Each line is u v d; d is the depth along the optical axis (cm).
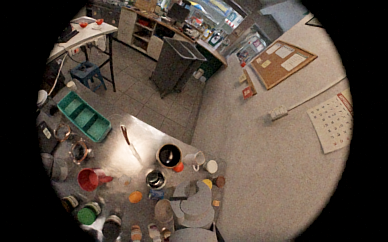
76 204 11.5
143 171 36.1
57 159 14.0
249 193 40.1
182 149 52.1
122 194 26.4
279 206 23.5
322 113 23.8
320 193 12.2
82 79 57.6
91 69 65.1
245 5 179.4
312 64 32.0
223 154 76.3
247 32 262.9
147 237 20.7
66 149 18.9
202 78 269.2
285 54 55.4
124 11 92.4
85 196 16.7
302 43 39.8
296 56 44.3
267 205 28.3
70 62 73.4
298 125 34.9
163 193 35.0
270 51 75.8
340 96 15.0
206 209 9.9
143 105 135.3
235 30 268.6
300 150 29.2
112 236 10.9
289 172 29.1
